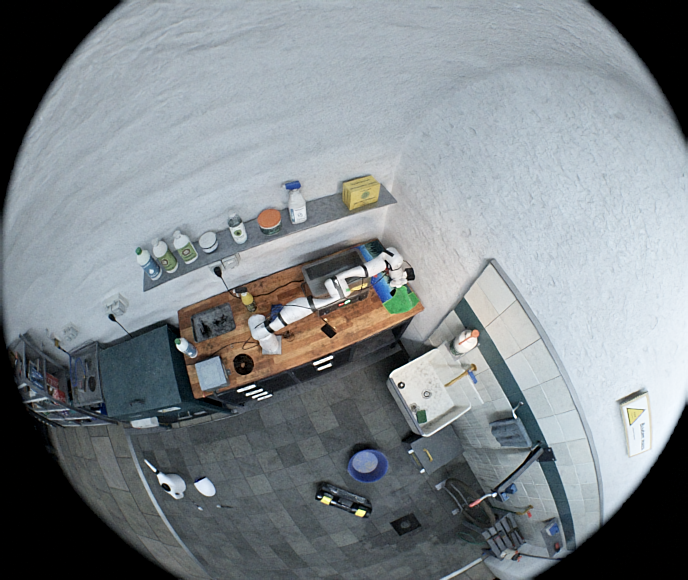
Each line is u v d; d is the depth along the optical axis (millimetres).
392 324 1563
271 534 1166
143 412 1024
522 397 972
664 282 257
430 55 481
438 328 1596
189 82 323
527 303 901
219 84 393
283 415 1905
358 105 823
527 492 889
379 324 1556
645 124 169
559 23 119
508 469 1113
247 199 1169
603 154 387
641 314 365
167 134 487
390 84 700
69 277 722
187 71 280
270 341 1277
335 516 1377
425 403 1619
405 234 1666
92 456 925
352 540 1211
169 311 1488
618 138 304
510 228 878
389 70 582
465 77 666
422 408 1599
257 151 894
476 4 182
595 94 298
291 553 1040
